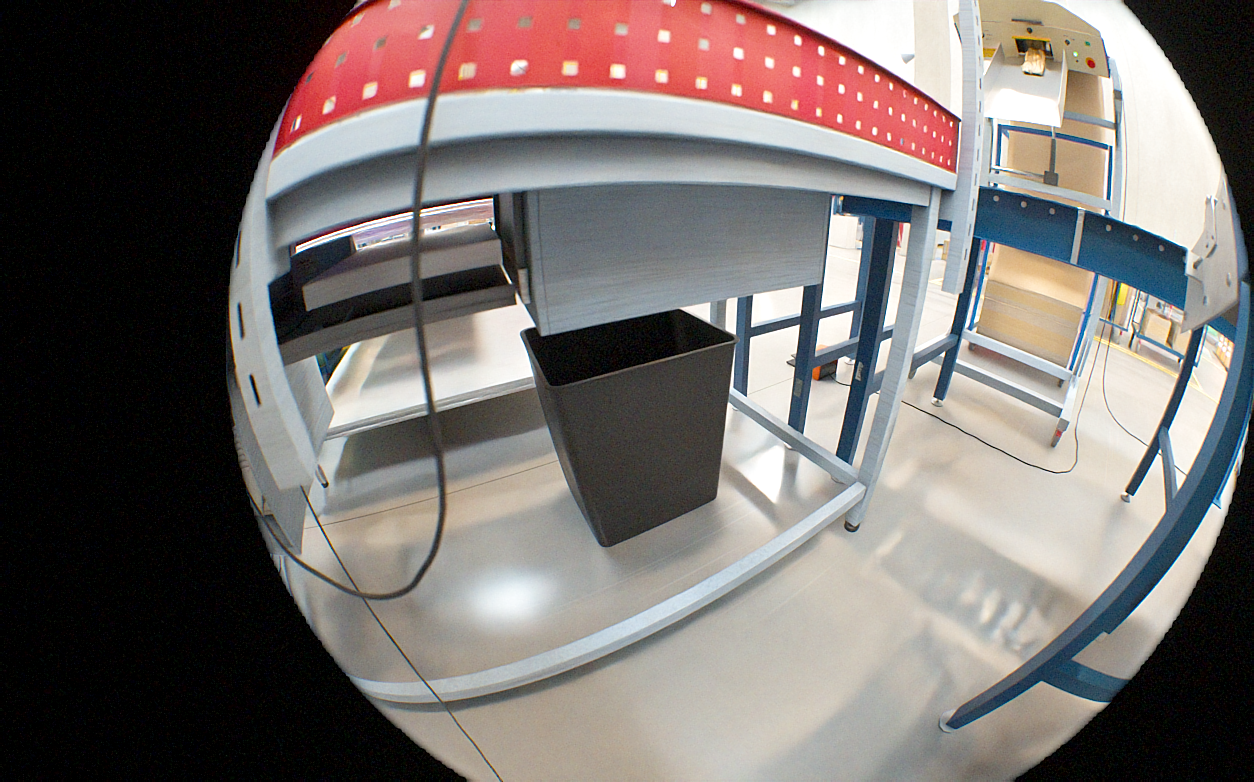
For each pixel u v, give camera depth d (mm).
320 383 530
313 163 105
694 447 900
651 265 493
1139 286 425
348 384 964
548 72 201
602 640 478
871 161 431
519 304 1891
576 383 635
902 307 703
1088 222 487
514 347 1383
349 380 990
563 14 185
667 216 482
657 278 506
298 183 103
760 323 1424
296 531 236
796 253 656
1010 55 1025
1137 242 410
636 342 1068
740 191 539
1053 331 1717
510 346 1389
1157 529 187
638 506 858
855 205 913
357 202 155
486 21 153
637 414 753
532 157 232
